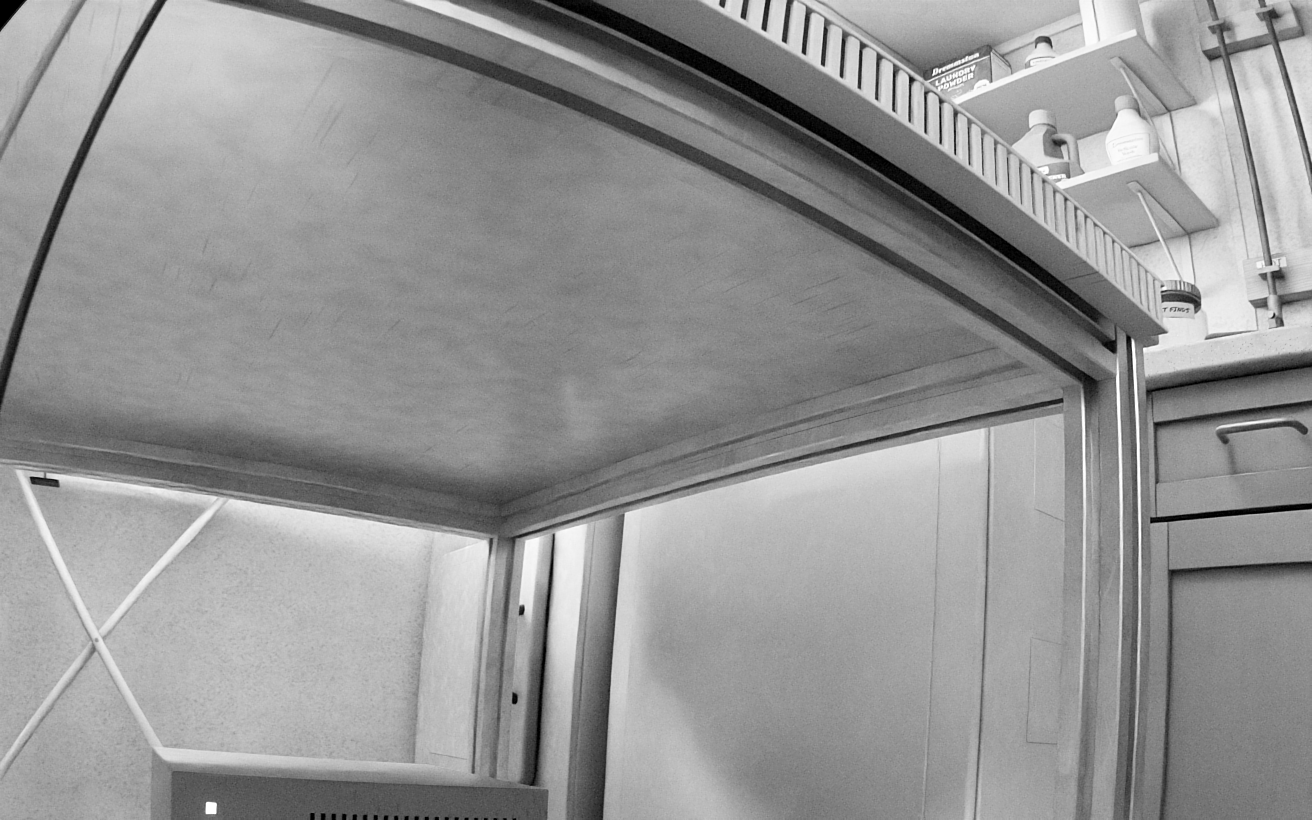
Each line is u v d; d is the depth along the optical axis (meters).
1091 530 0.656
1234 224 1.485
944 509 0.961
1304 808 0.843
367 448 1.048
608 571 1.449
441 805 0.789
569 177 0.486
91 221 0.433
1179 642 0.965
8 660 1.296
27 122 0.300
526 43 0.303
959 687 0.930
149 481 0.972
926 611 0.966
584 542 1.427
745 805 1.150
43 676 1.355
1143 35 1.485
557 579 1.482
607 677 1.450
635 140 0.381
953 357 0.746
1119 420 0.633
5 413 0.766
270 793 0.676
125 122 0.340
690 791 1.234
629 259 0.597
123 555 1.479
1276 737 0.873
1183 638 0.962
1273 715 0.878
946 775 0.933
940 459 0.970
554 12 0.313
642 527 1.376
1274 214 1.424
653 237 0.565
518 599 1.376
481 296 0.648
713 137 0.379
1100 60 1.456
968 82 1.769
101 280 0.521
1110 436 0.637
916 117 0.414
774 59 0.357
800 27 0.356
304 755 1.776
